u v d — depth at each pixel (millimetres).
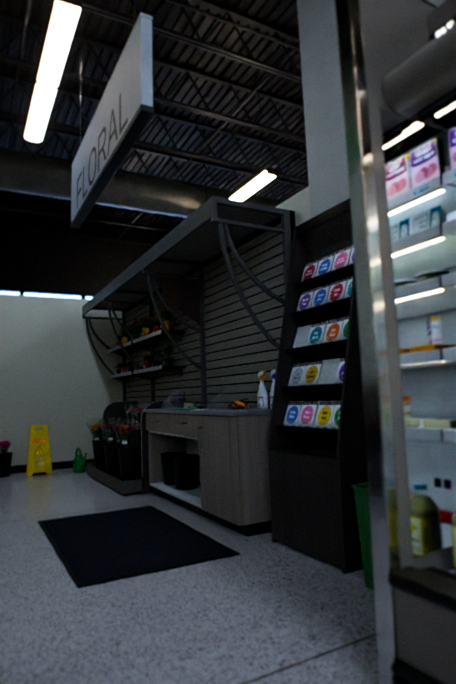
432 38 1505
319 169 3229
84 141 4210
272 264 3575
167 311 5035
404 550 1412
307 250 3273
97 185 3758
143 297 6157
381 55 1616
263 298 3675
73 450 6483
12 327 6285
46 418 6363
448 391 1578
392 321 1492
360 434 2502
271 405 3310
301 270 3252
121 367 6570
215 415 3298
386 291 1494
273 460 2935
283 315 3157
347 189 2984
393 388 1462
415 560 1429
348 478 2431
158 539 3040
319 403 2807
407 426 1467
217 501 3270
